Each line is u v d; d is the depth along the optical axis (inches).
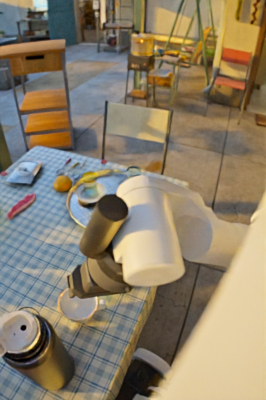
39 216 34.77
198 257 12.83
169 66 201.03
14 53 73.87
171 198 12.78
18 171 40.04
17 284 27.04
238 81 120.93
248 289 2.98
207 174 90.89
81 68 193.95
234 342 2.39
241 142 108.96
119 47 241.23
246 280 3.16
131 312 25.01
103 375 20.44
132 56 112.99
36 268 28.67
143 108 54.68
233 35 114.90
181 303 55.58
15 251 30.35
